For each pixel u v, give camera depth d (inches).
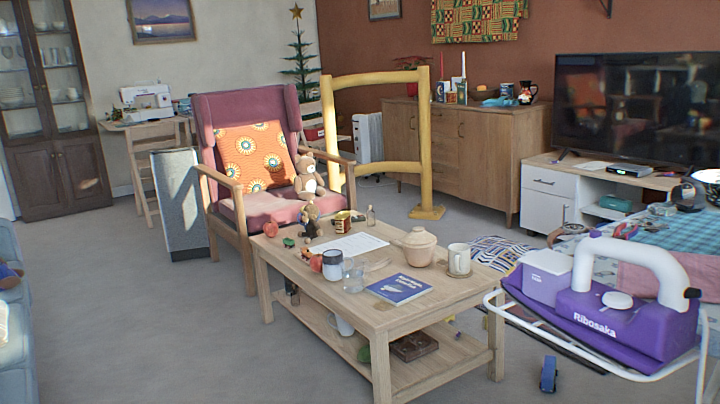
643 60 106.84
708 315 29.34
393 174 175.69
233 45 214.17
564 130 126.25
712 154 99.75
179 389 84.10
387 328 65.40
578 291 30.13
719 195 44.01
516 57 144.70
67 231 166.08
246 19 214.66
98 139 181.94
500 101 136.99
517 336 91.58
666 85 104.11
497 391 78.08
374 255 85.58
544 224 128.13
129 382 86.84
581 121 121.86
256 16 216.55
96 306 114.36
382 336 65.67
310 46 231.94
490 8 144.06
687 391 74.94
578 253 29.54
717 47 103.12
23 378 60.89
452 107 144.50
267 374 86.28
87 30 186.00
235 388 83.33
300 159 116.53
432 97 155.23
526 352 86.89
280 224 113.60
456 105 143.74
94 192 185.03
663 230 41.22
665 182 103.69
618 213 115.17
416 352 76.93
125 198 199.48
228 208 118.89
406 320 66.82
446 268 78.90
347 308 69.57
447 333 83.21
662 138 107.05
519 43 142.84
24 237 163.44
